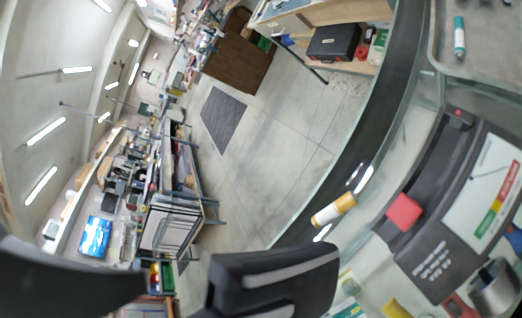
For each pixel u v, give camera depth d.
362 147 0.141
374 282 0.287
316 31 0.956
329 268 0.096
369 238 0.376
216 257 0.079
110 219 3.209
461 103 0.198
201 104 4.415
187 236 1.796
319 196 0.166
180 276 2.241
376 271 0.302
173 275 2.485
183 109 5.994
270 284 0.070
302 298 0.074
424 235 0.050
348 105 1.007
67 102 2.495
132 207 3.673
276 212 1.255
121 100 7.011
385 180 0.660
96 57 3.082
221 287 0.061
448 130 0.063
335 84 1.149
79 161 4.006
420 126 0.554
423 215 0.062
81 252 2.027
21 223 1.134
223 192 2.058
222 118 2.865
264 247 1.199
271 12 0.686
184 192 2.053
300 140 1.310
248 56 1.963
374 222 0.092
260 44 1.968
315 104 1.280
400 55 0.118
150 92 9.476
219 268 0.068
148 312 1.792
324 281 0.089
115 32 3.252
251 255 0.089
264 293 0.065
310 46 0.976
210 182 2.464
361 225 0.681
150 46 8.511
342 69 0.806
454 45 0.056
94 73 3.337
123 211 3.659
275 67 1.965
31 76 1.270
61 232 1.876
